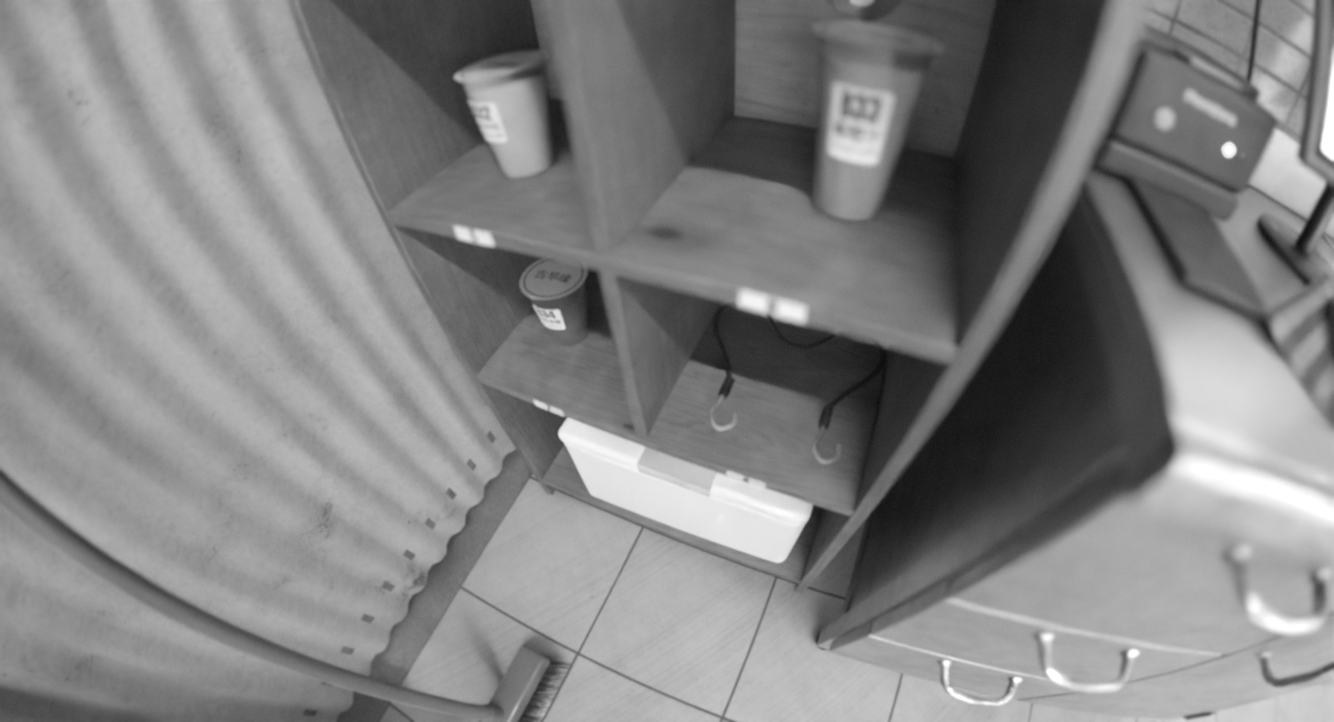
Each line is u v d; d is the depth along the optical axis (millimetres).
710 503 725
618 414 637
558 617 864
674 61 375
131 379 308
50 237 202
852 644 578
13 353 177
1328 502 96
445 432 844
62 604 217
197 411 398
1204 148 210
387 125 424
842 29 303
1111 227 227
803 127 535
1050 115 197
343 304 571
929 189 437
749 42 486
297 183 446
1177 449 134
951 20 378
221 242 386
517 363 704
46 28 124
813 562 741
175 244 331
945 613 363
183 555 382
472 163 518
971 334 286
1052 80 196
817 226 395
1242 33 215
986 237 293
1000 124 299
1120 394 187
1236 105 174
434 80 456
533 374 688
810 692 749
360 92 379
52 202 193
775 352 695
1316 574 123
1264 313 164
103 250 255
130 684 282
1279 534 118
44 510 157
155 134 277
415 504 801
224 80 325
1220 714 498
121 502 308
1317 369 141
